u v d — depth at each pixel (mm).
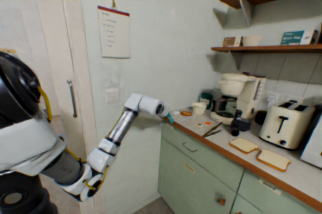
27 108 218
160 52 904
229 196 720
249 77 836
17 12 2695
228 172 701
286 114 664
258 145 718
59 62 661
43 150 260
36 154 255
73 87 725
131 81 853
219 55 1239
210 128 868
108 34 692
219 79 1278
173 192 1133
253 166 574
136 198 1221
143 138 1051
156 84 965
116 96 816
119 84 816
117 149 573
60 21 619
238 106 989
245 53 1078
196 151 854
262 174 552
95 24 659
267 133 732
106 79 766
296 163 602
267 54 971
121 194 1103
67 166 358
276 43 924
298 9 821
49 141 259
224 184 732
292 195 487
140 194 1235
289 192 492
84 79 694
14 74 198
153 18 807
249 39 897
